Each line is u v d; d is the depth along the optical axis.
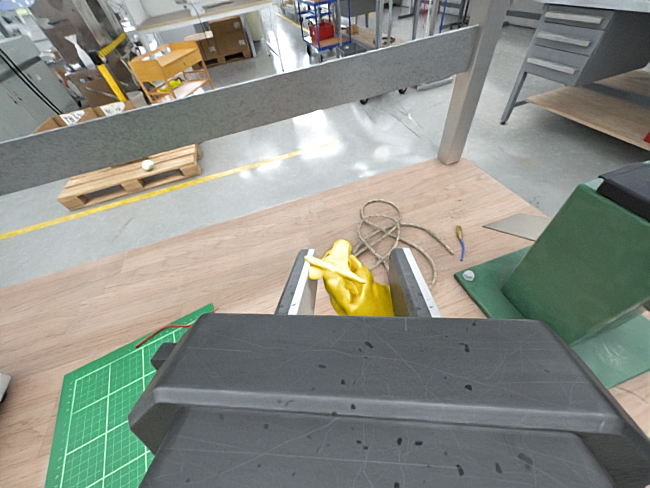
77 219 2.242
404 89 3.051
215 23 4.768
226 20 4.787
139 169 2.395
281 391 0.054
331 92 0.447
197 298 0.472
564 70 1.738
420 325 0.065
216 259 0.529
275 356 0.061
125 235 2.012
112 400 0.371
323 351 0.061
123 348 0.422
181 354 0.063
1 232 2.263
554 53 1.791
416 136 2.417
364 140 2.492
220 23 4.790
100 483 0.310
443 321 0.065
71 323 0.472
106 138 0.395
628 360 0.315
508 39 3.909
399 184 0.611
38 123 3.274
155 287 0.502
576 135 2.105
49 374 0.412
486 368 0.054
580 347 0.331
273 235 0.553
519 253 0.433
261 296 0.457
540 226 0.357
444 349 0.059
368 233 0.522
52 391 0.394
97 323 0.464
